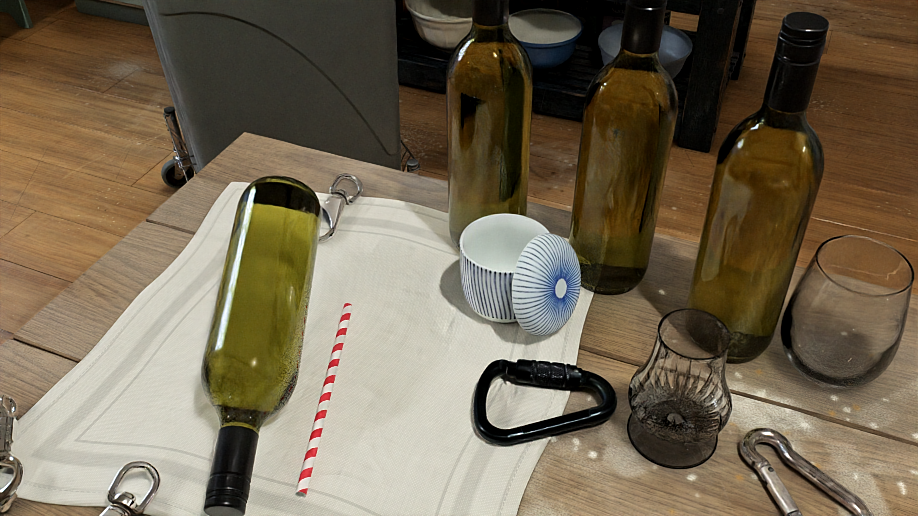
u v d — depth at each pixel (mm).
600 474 641
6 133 2519
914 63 2730
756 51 2811
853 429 668
